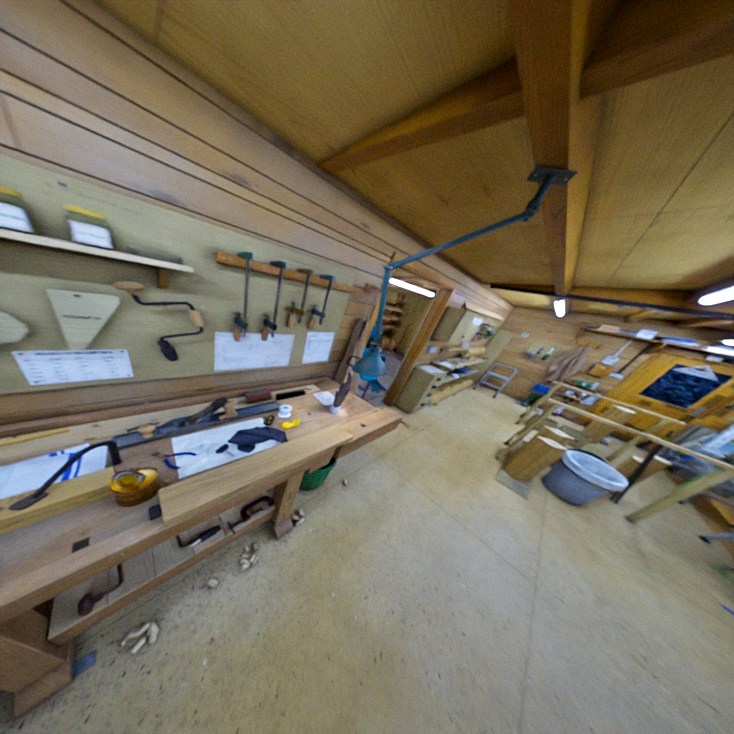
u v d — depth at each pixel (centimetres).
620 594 122.0
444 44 39.4
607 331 309.5
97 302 61.1
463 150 62.6
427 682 78.8
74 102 45.8
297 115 59.8
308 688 72.4
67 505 47.8
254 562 99.2
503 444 250.5
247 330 97.1
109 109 48.6
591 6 28.5
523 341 402.4
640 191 67.5
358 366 86.9
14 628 49.0
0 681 52.4
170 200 62.0
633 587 127.3
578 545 145.9
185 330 81.5
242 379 112.5
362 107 54.3
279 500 100.3
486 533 139.7
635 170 60.0
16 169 45.0
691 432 287.9
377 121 57.6
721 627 117.1
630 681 90.2
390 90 49.1
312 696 71.1
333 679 75.1
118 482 49.9
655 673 94.2
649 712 83.4
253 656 76.0
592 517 172.7
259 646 78.3
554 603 110.9
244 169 68.0
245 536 109.6
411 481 167.6
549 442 177.3
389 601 97.8
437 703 75.0
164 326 76.7
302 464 75.4
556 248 98.6
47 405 70.3
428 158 67.9
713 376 272.4
